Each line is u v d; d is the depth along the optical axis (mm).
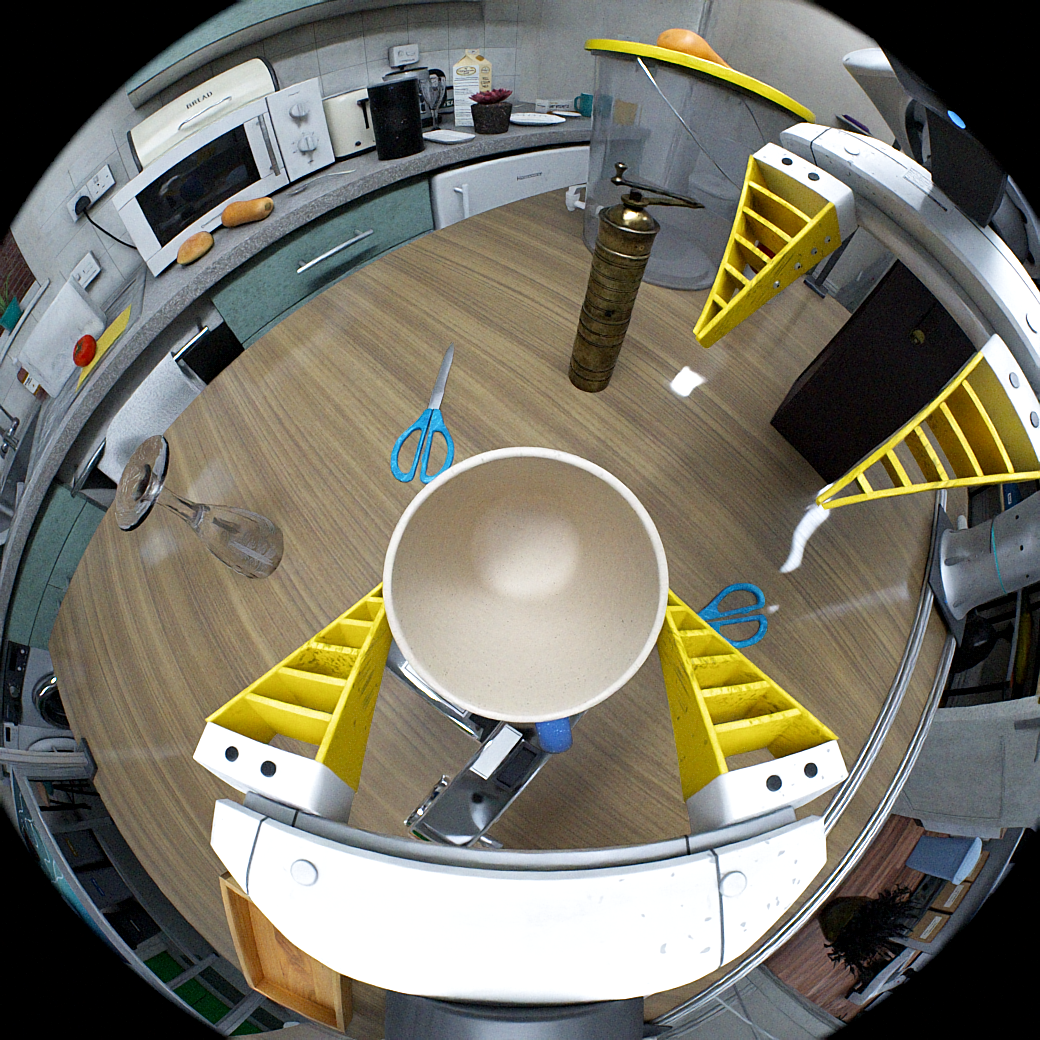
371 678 98
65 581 377
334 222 496
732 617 331
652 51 127
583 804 272
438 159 495
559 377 411
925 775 504
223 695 280
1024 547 148
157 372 381
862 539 365
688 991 151
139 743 235
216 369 965
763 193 72
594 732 295
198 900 153
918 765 536
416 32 317
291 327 439
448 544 175
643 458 382
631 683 310
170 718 259
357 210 507
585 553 203
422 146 473
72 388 294
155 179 180
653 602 115
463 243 506
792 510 372
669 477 376
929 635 320
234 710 71
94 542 315
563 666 143
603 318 303
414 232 648
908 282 160
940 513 361
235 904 153
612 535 157
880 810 228
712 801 63
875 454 68
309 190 433
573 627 170
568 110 685
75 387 292
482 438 382
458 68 389
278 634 308
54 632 247
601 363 359
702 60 114
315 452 371
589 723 298
